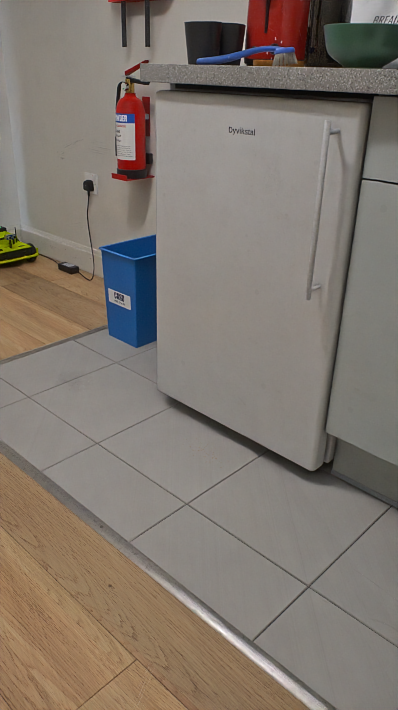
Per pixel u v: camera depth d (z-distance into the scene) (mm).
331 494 1384
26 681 948
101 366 1942
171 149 1388
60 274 2777
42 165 2841
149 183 2353
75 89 2497
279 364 1355
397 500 1343
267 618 1068
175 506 1333
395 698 937
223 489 1391
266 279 1306
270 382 1392
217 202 1338
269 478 1432
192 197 1388
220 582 1140
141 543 1228
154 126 2238
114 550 1208
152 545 1223
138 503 1339
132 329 2050
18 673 960
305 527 1282
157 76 1323
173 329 1584
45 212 2948
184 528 1270
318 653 1006
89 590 1115
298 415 1361
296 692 939
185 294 1508
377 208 1094
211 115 1275
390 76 966
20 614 1063
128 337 2083
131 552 1199
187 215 1417
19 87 2779
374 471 1363
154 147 2272
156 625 1049
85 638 1022
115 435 1583
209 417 1594
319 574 1164
